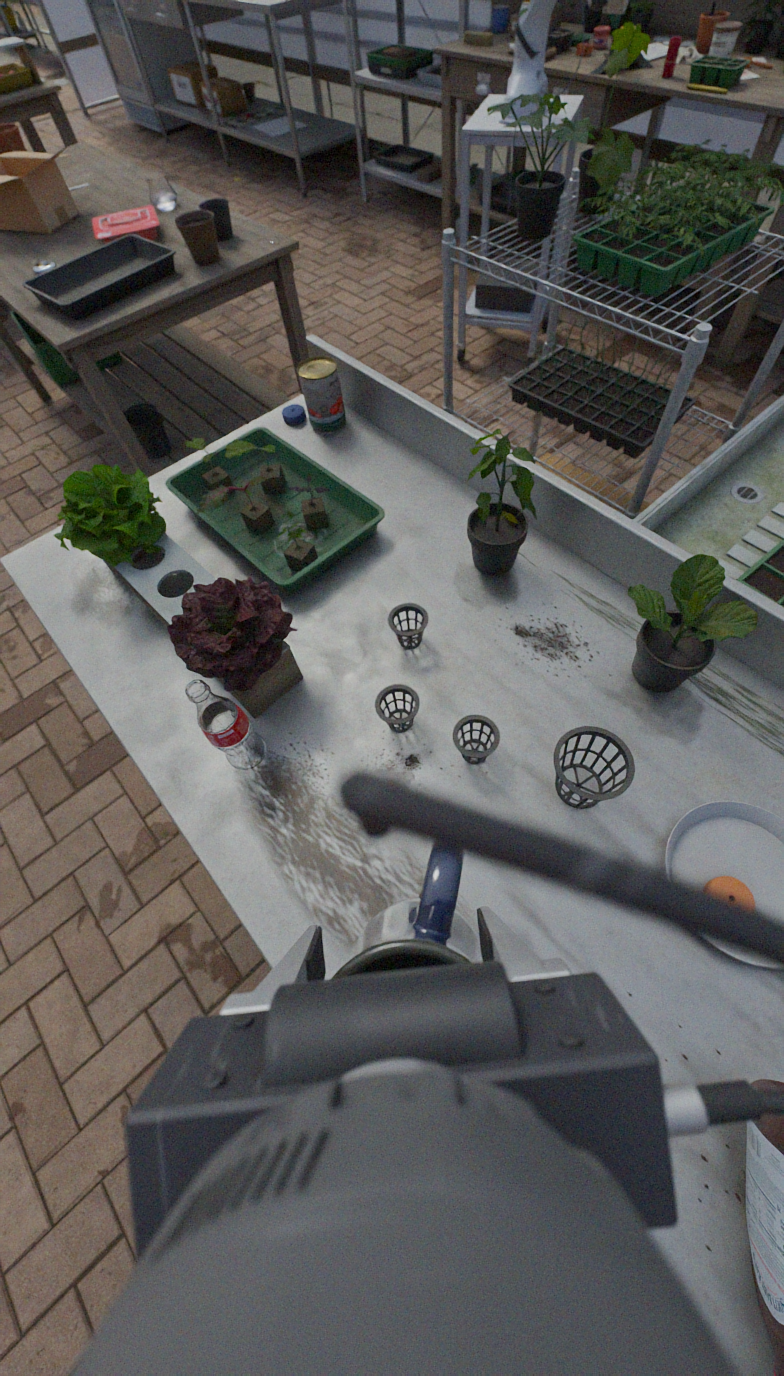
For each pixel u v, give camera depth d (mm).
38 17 8541
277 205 3879
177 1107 129
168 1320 60
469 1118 85
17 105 2750
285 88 3446
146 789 1596
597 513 760
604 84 2168
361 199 3839
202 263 1590
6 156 1787
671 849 600
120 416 1637
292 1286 58
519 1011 153
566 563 839
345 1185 70
